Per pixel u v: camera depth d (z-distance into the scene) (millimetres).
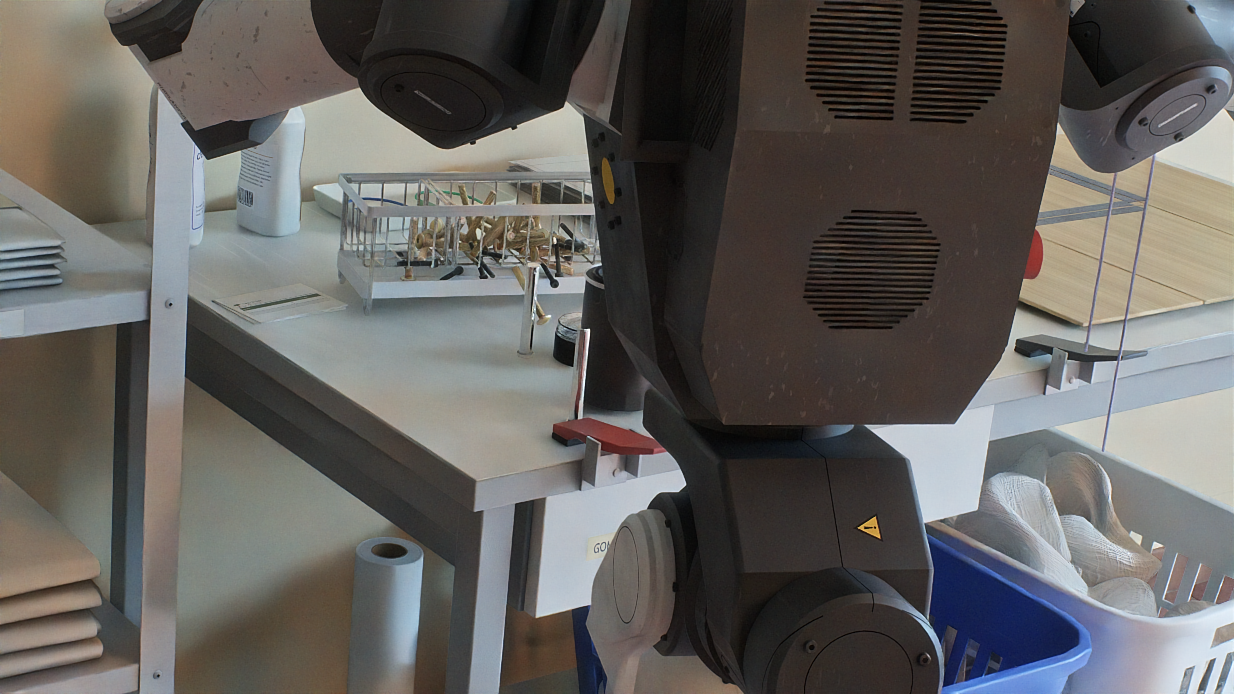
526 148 2780
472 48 1361
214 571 2699
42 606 2048
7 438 2476
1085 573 3010
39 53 2357
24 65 2351
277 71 1492
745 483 1436
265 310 2206
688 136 1393
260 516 2714
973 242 1375
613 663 1618
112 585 2543
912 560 1434
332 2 1443
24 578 2035
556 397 2070
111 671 2097
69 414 2514
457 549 1969
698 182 1372
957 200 1358
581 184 2634
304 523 2757
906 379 1412
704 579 1467
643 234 1424
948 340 1405
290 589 2776
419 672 2944
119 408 2470
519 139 2769
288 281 2304
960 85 1454
